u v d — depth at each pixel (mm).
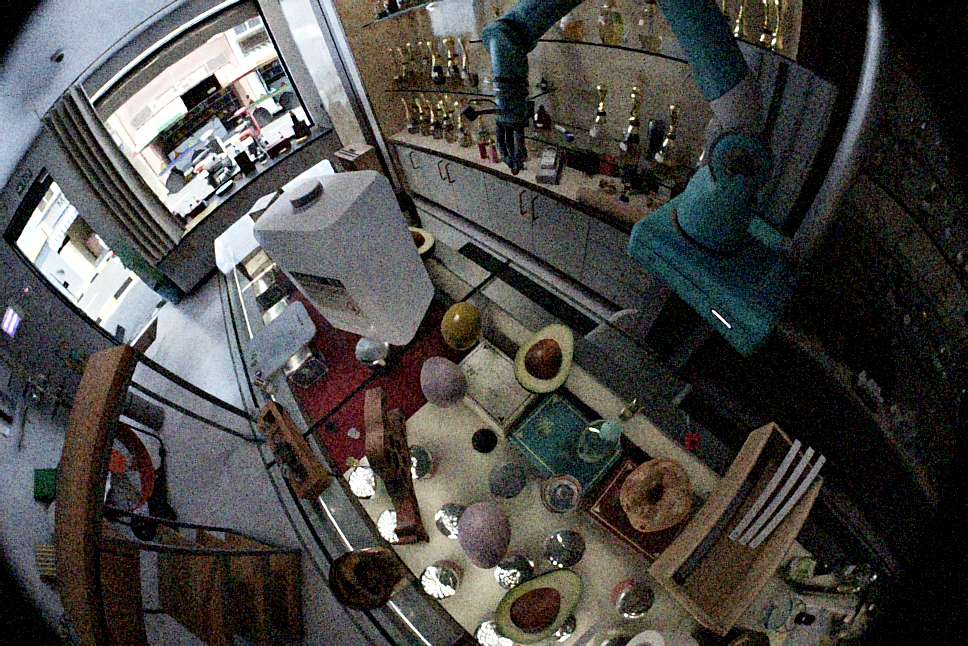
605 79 841
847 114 173
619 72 779
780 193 331
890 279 277
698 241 381
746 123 219
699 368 1105
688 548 192
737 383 942
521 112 416
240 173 2537
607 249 1126
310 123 2758
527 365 360
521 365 370
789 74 187
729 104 218
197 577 525
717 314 357
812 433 626
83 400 441
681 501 238
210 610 449
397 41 1429
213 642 363
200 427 1444
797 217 437
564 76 957
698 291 377
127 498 882
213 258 2344
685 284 397
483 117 1479
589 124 1048
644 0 500
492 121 1454
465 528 261
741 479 208
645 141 907
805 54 169
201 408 1532
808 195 379
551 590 209
